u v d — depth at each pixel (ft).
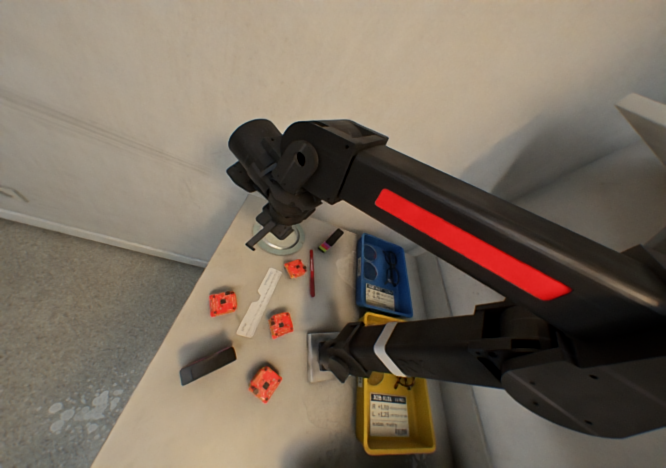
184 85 1.334
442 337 0.668
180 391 1.020
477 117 1.316
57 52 1.251
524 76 1.121
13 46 1.248
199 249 3.410
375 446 1.185
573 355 0.385
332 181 0.541
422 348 0.688
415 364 0.728
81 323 2.883
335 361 1.039
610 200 1.330
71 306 2.926
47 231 3.240
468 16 0.960
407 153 1.575
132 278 3.409
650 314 0.316
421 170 0.483
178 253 3.639
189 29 1.100
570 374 0.379
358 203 0.541
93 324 2.930
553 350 0.403
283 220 0.944
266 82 1.272
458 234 0.431
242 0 0.991
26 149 1.940
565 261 0.349
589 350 0.373
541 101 1.209
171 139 1.685
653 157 1.246
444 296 1.997
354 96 1.287
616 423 0.373
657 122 0.812
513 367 0.450
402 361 0.767
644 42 0.972
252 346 1.260
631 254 0.432
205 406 1.031
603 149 1.402
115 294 3.207
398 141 1.503
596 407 0.381
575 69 1.077
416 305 2.102
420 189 0.432
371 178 0.484
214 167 1.889
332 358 1.056
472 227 0.406
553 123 1.300
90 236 3.308
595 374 0.355
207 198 2.275
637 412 0.345
